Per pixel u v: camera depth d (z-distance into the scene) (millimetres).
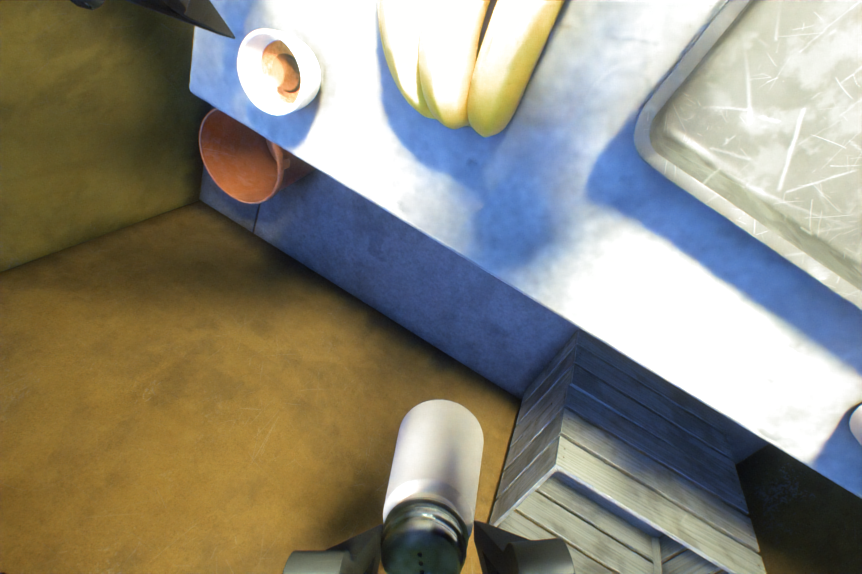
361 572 175
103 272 1264
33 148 1038
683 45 286
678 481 1033
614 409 1140
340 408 1253
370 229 1470
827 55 262
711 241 333
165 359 1145
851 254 302
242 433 1085
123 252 1346
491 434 1411
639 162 326
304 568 149
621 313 384
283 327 1386
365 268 1551
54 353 1042
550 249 380
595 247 366
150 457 963
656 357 392
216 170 1287
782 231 280
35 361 1012
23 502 821
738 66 278
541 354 1463
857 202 289
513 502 1042
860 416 341
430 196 396
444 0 240
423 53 263
